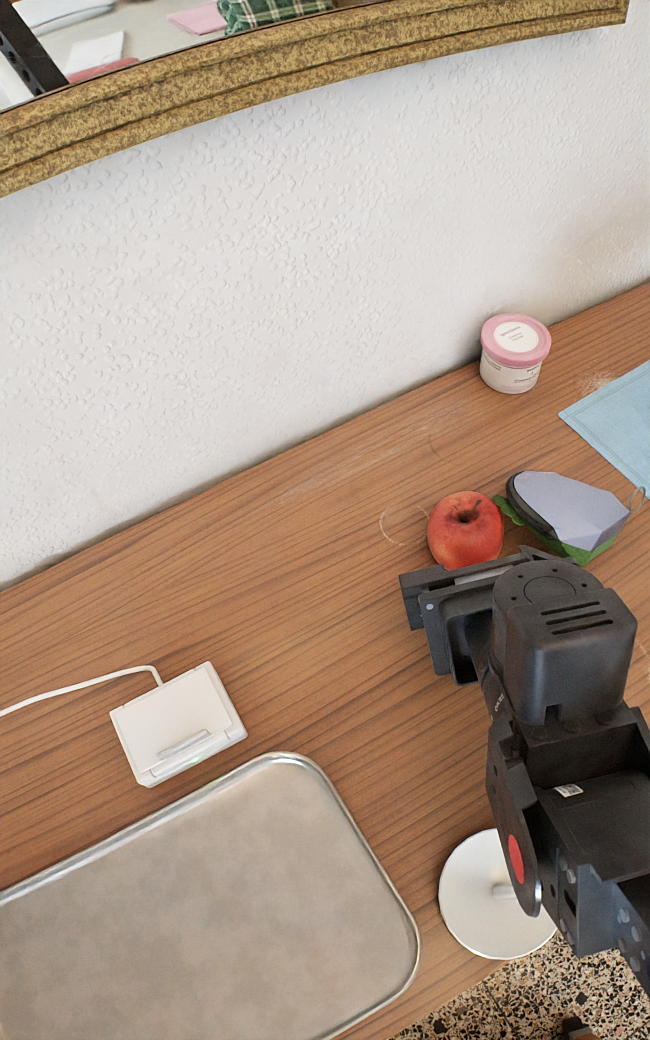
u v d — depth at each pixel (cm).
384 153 43.7
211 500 59.5
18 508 51.5
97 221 37.3
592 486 53.4
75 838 43.8
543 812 26.2
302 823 43.3
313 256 47.8
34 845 43.6
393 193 46.8
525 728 29.2
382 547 55.4
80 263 38.8
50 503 53.0
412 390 67.3
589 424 60.8
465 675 42.6
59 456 49.8
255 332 50.7
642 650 48.2
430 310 59.2
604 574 52.2
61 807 45.1
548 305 68.1
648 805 24.6
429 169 46.6
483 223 53.8
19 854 43.3
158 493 59.2
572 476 57.8
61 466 50.6
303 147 40.3
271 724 47.8
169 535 57.8
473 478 58.6
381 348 59.8
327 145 41.1
